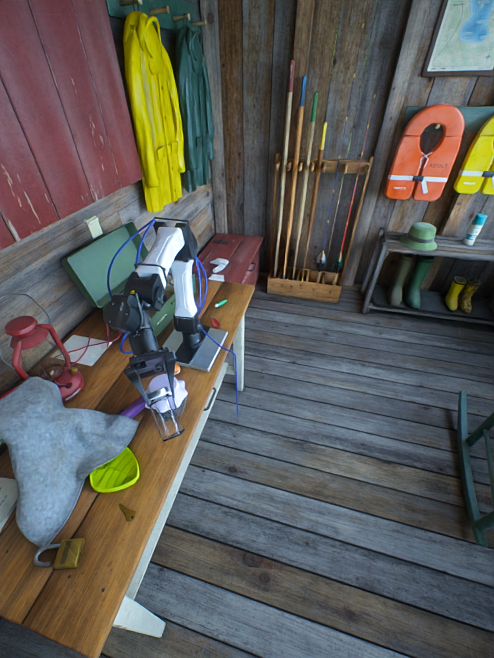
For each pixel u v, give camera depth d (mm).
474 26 1568
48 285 1070
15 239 806
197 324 1002
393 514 1328
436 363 2003
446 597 1116
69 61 866
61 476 718
